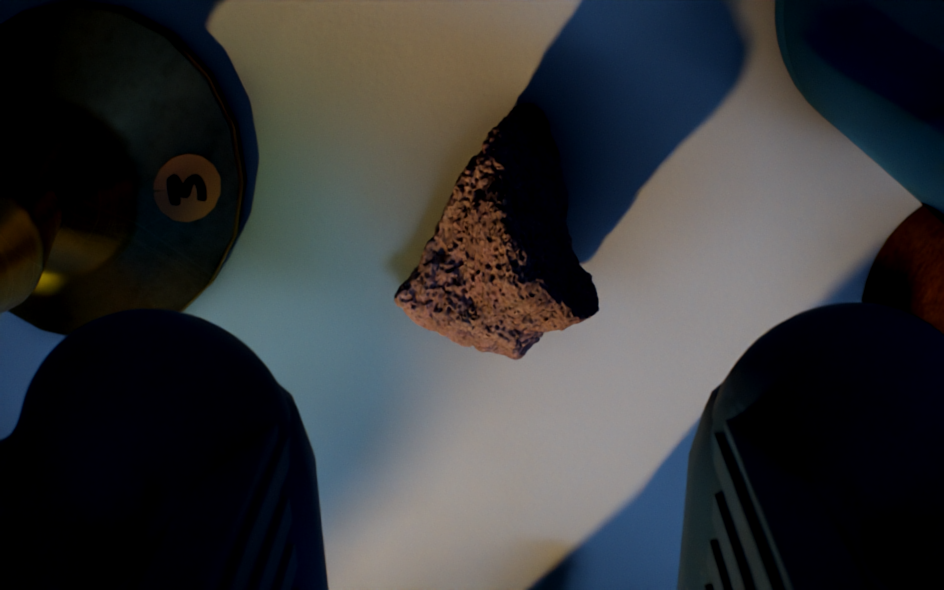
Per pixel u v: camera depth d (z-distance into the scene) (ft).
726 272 0.786
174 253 0.744
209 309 0.793
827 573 0.220
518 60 0.722
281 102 0.731
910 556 0.242
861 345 0.281
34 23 0.685
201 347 0.298
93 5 0.688
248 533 0.256
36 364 0.810
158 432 0.273
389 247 0.775
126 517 0.265
